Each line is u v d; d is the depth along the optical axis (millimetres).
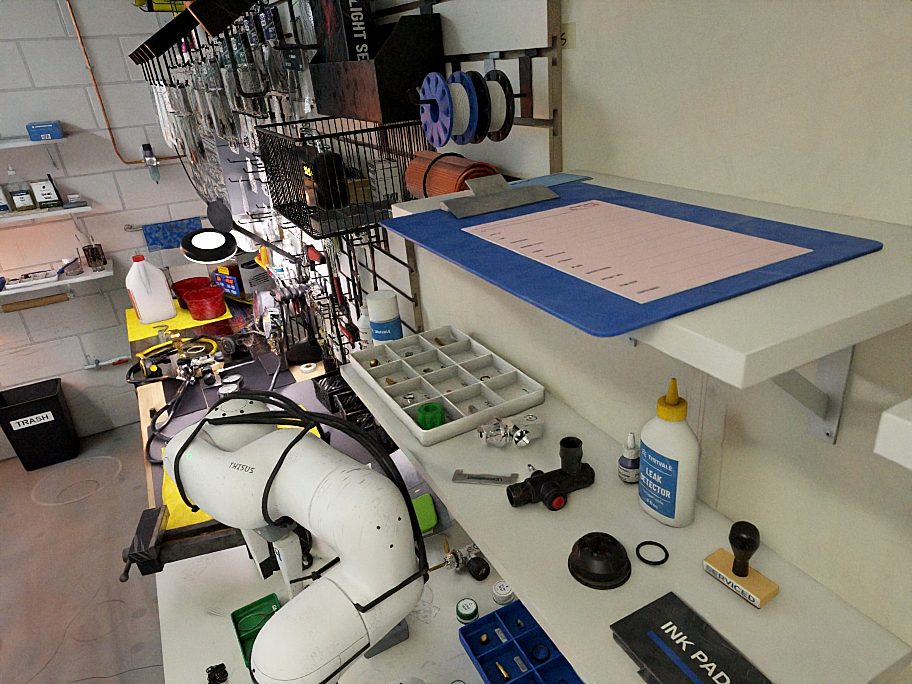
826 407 529
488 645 1084
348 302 1697
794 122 494
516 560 642
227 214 1772
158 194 3405
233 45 1338
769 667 518
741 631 549
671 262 402
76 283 3370
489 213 566
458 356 1073
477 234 502
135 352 2431
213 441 682
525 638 1081
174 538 1288
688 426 635
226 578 1284
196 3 606
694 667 506
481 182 603
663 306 340
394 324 1330
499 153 855
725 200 548
